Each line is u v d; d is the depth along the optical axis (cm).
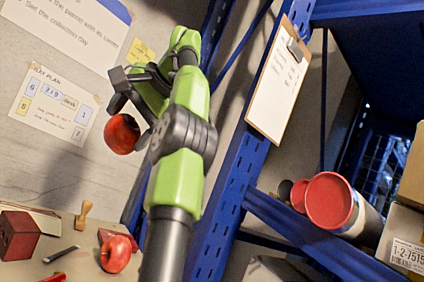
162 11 91.0
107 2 79.4
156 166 25.8
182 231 23.7
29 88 71.5
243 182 65.2
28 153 74.5
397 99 104.4
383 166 122.1
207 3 101.8
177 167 24.8
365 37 82.0
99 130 85.6
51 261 53.5
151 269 21.5
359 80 106.1
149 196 24.5
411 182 46.5
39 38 70.7
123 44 85.0
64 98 77.3
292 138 135.7
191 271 60.6
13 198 74.4
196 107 29.4
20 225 49.5
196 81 31.1
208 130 28.3
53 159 78.8
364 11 65.8
